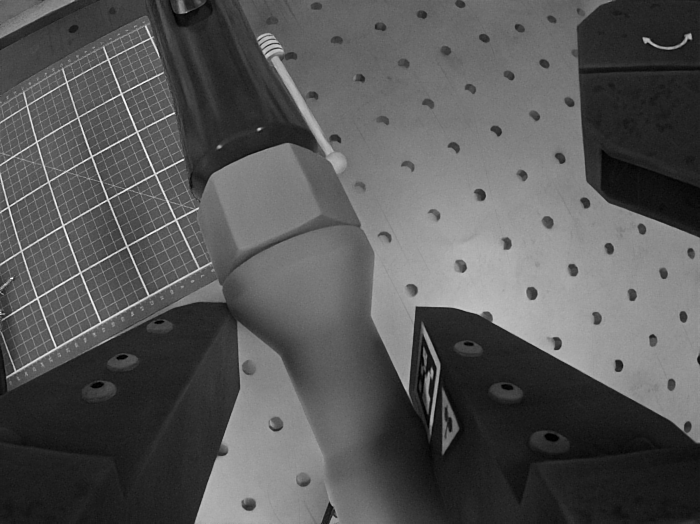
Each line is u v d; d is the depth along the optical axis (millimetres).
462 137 428
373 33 445
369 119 423
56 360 351
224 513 341
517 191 421
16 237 369
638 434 61
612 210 427
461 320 108
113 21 426
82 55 412
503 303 398
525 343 96
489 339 97
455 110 433
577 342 396
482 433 63
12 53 410
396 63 439
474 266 402
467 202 414
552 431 63
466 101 437
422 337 106
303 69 429
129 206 385
